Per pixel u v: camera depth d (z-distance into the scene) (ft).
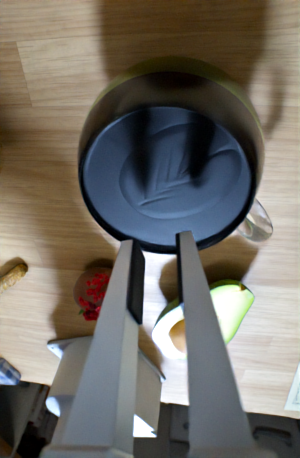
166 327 0.952
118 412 0.281
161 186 0.443
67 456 0.253
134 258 0.400
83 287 0.924
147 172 0.432
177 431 5.219
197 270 0.357
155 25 0.543
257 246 0.840
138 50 0.575
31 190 0.837
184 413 5.456
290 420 5.252
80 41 0.579
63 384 1.158
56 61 0.610
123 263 0.397
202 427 0.248
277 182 0.708
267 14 0.507
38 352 1.477
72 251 0.971
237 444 0.233
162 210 0.471
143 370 1.285
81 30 0.566
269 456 0.219
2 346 1.505
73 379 1.155
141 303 0.393
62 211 0.869
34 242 0.971
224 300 0.864
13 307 1.244
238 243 0.844
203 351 0.292
